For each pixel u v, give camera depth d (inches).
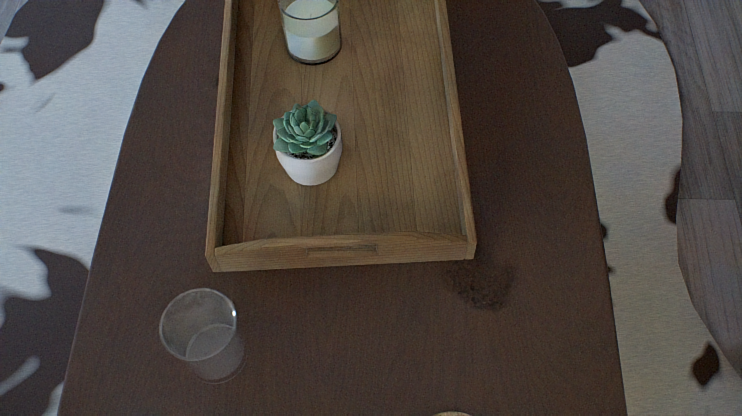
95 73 61.50
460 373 31.45
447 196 35.49
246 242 32.38
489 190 36.03
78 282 51.84
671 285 50.93
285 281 33.76
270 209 35.29
